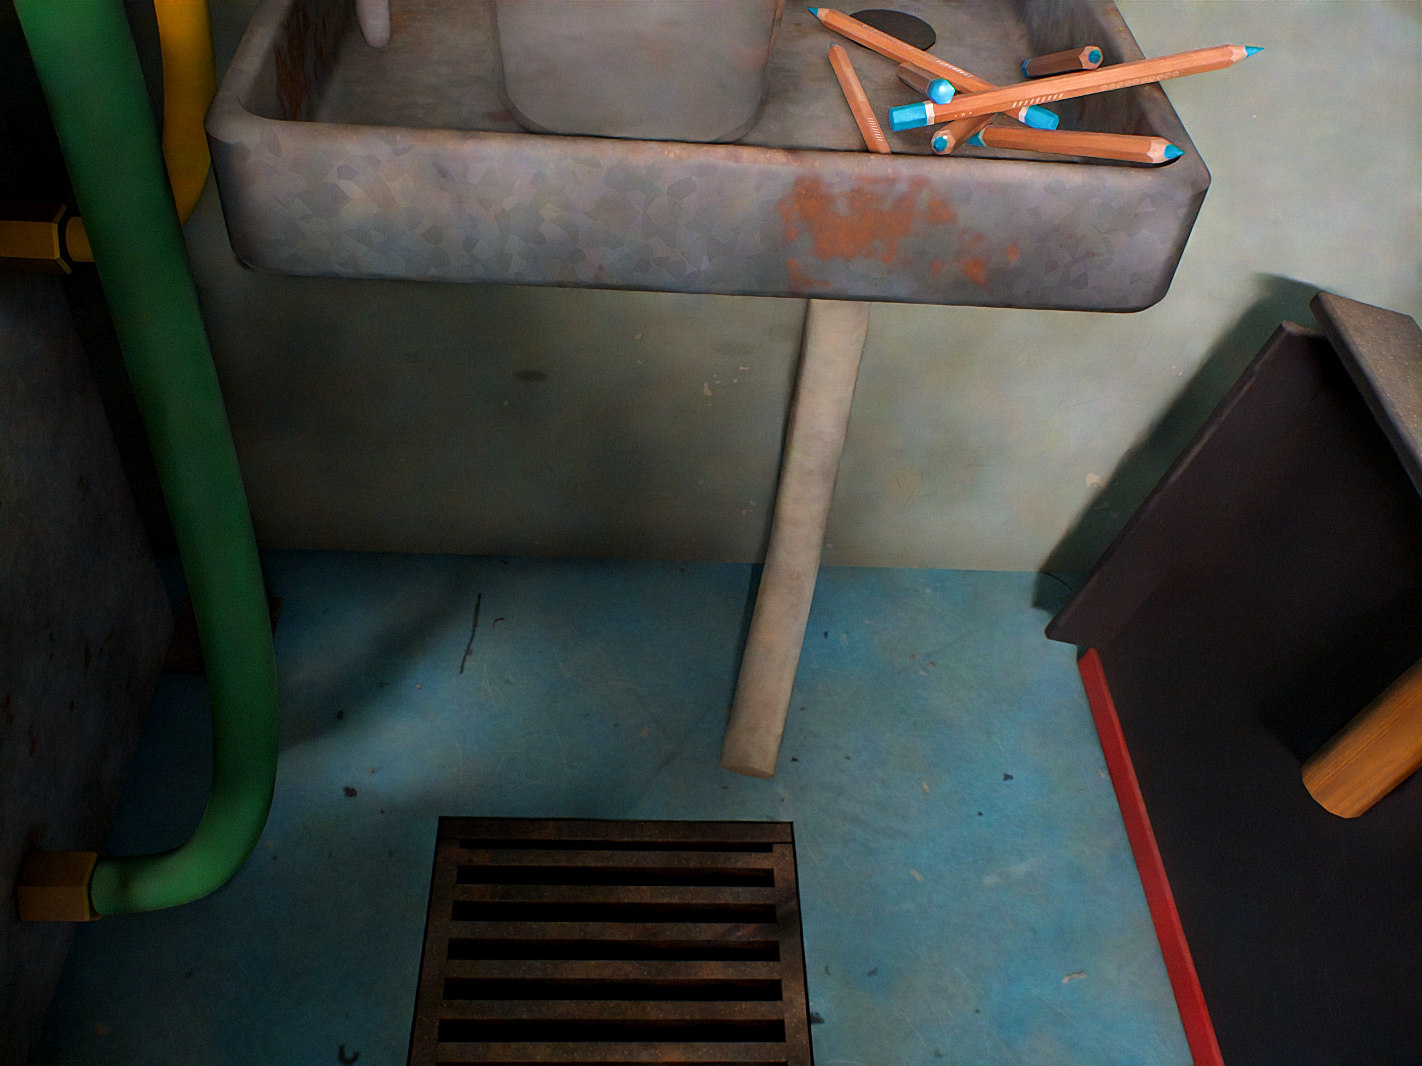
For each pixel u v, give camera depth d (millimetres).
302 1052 633
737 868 723
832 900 712
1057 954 700
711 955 703
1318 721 626
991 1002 679
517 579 856
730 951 700
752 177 379
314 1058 632
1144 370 772
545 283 405
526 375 761
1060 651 850
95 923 671
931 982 684
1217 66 425
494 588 849
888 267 403
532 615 836
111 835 706
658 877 727
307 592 835
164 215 364
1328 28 624
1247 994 637
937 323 743
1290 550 668
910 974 686
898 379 771
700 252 397
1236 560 708
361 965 666
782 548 752
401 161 372
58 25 322
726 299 726
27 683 567
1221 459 702
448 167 374
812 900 711
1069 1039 668
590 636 828
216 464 417
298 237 389
